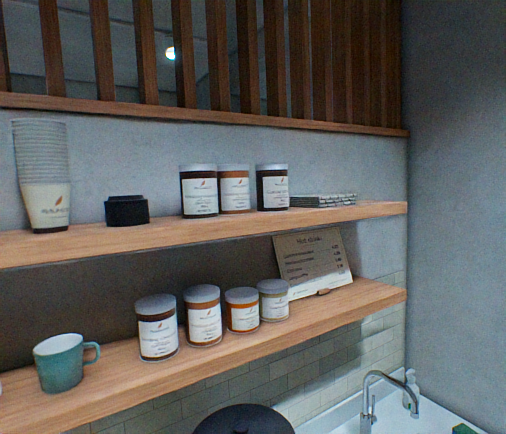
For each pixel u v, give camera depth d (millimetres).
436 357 1319
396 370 1417
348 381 1243
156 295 721
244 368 971
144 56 777
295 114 1096
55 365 560
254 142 936
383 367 1363
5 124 624
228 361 689
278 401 1055
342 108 1179
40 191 544
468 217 1162
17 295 655
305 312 891
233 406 750
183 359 671
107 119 722
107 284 748
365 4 1180
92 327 737
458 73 1144
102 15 722
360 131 1160
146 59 780
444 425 1197
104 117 718
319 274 1047
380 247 1293
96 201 723
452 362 1262
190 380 644
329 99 1116
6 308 647
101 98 734
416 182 1326
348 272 1114
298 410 1108
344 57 1146
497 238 1087
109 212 619
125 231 557
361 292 1030
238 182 757
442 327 1285
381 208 933
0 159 624
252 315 783
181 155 821
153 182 788
